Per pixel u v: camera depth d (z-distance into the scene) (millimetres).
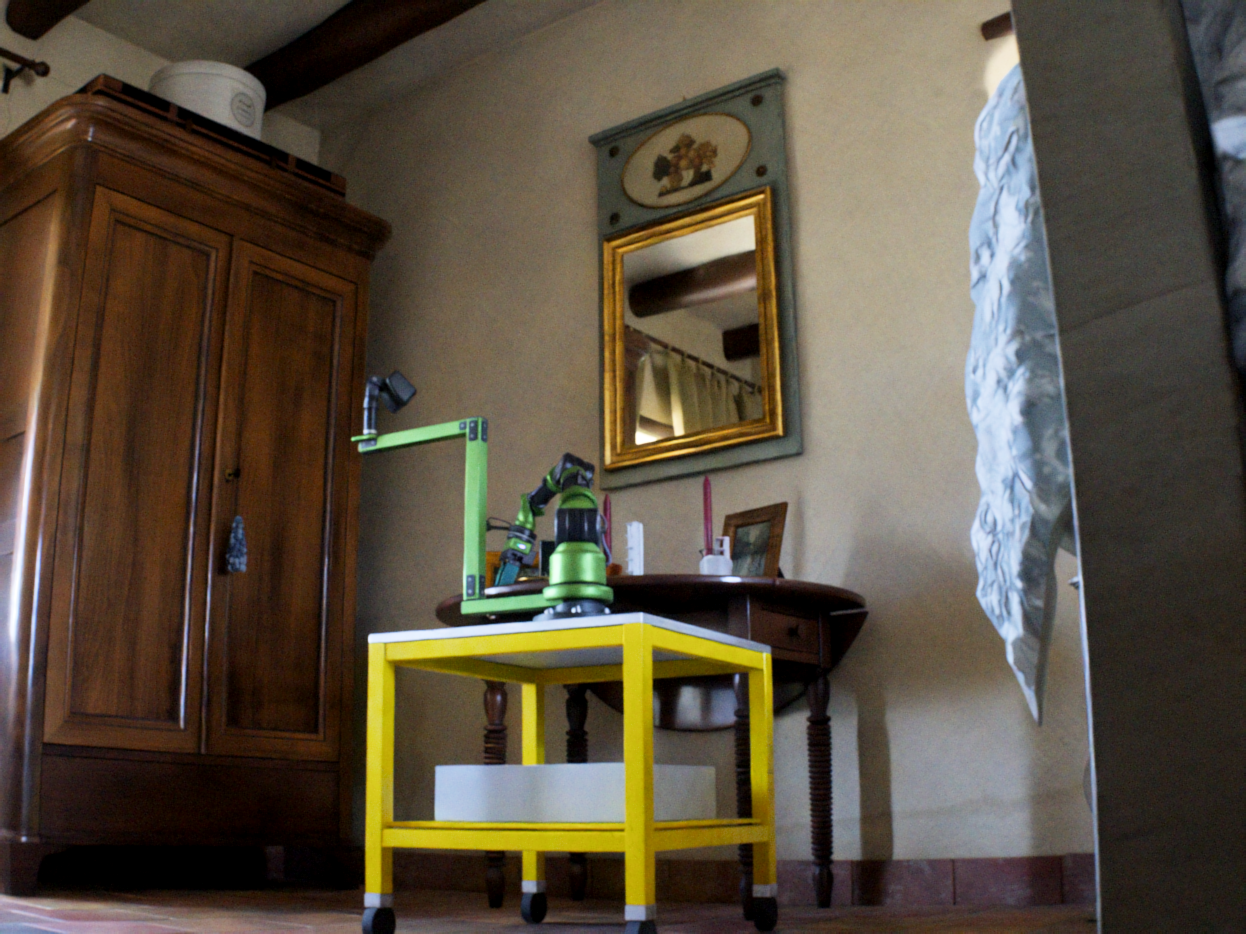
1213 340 611
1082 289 659
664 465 3551
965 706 2933
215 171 3687
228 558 3491
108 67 4131
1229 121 624
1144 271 640
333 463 3931
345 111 4737
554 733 3634
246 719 3526
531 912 2663
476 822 2297
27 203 3461
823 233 3423
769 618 2901
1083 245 663
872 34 3448
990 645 2926
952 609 3001
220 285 3680
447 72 4492
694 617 2915
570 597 2450
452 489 4063
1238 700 571
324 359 3980
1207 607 589
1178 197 635
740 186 3582
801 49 3584
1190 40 705
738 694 2802
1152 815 584
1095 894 2644
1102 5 679
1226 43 678
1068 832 2723
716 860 3230
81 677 3135
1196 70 699
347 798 3747
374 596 4183
